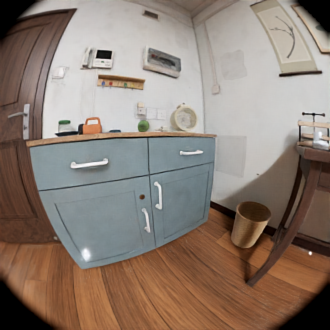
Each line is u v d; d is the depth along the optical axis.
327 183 0.123
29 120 0.386
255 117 0.709
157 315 0.209
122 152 0.446
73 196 0.354
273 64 0.448
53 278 0.236
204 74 1.034
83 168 0.369
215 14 0.597
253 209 0.706
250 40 0.498
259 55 0.506
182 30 0.845
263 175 0.705
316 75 0.203
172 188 0.616
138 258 0.582
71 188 0.348
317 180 0.155
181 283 0.402
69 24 0.301
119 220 0.474
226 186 1.018
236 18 0.462
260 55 0.499
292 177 0.503
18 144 0.362
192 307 0.246
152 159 0.522
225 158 1.005
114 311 0.197
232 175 0.956
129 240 0.513
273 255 0.242
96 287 0.310
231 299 0.240
